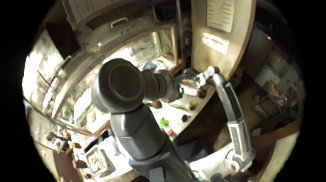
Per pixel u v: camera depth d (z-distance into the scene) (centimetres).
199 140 107.3
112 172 40.5
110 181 74.5
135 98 8.2
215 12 31.0
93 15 14.0
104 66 6.0
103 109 7.5
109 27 109.2
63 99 20.0
